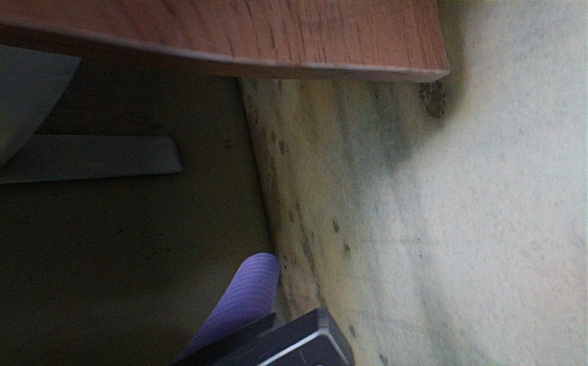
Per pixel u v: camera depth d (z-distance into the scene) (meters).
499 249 0.327
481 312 0.354
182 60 0.162
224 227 0.712
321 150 0.535
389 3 0.225
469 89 0.323
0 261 0.620
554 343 0.301
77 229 0.640
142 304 0.659
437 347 0.412
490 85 0.306
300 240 0.649
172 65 0.167
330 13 0.199
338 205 0.523
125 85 0.678
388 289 0.465
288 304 0.752
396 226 0.430
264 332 0.130
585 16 0.244
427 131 0.368
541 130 0.280
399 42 0.227
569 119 0.263
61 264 0.634
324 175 0.540
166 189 0.678
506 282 0.327
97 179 0.651
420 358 0.440
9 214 0.625
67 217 0.638
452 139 0.346
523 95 0.286
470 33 0.312
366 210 0.471
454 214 0.360
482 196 0.331
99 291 0.644
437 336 0.409
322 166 0.541
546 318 0.303
